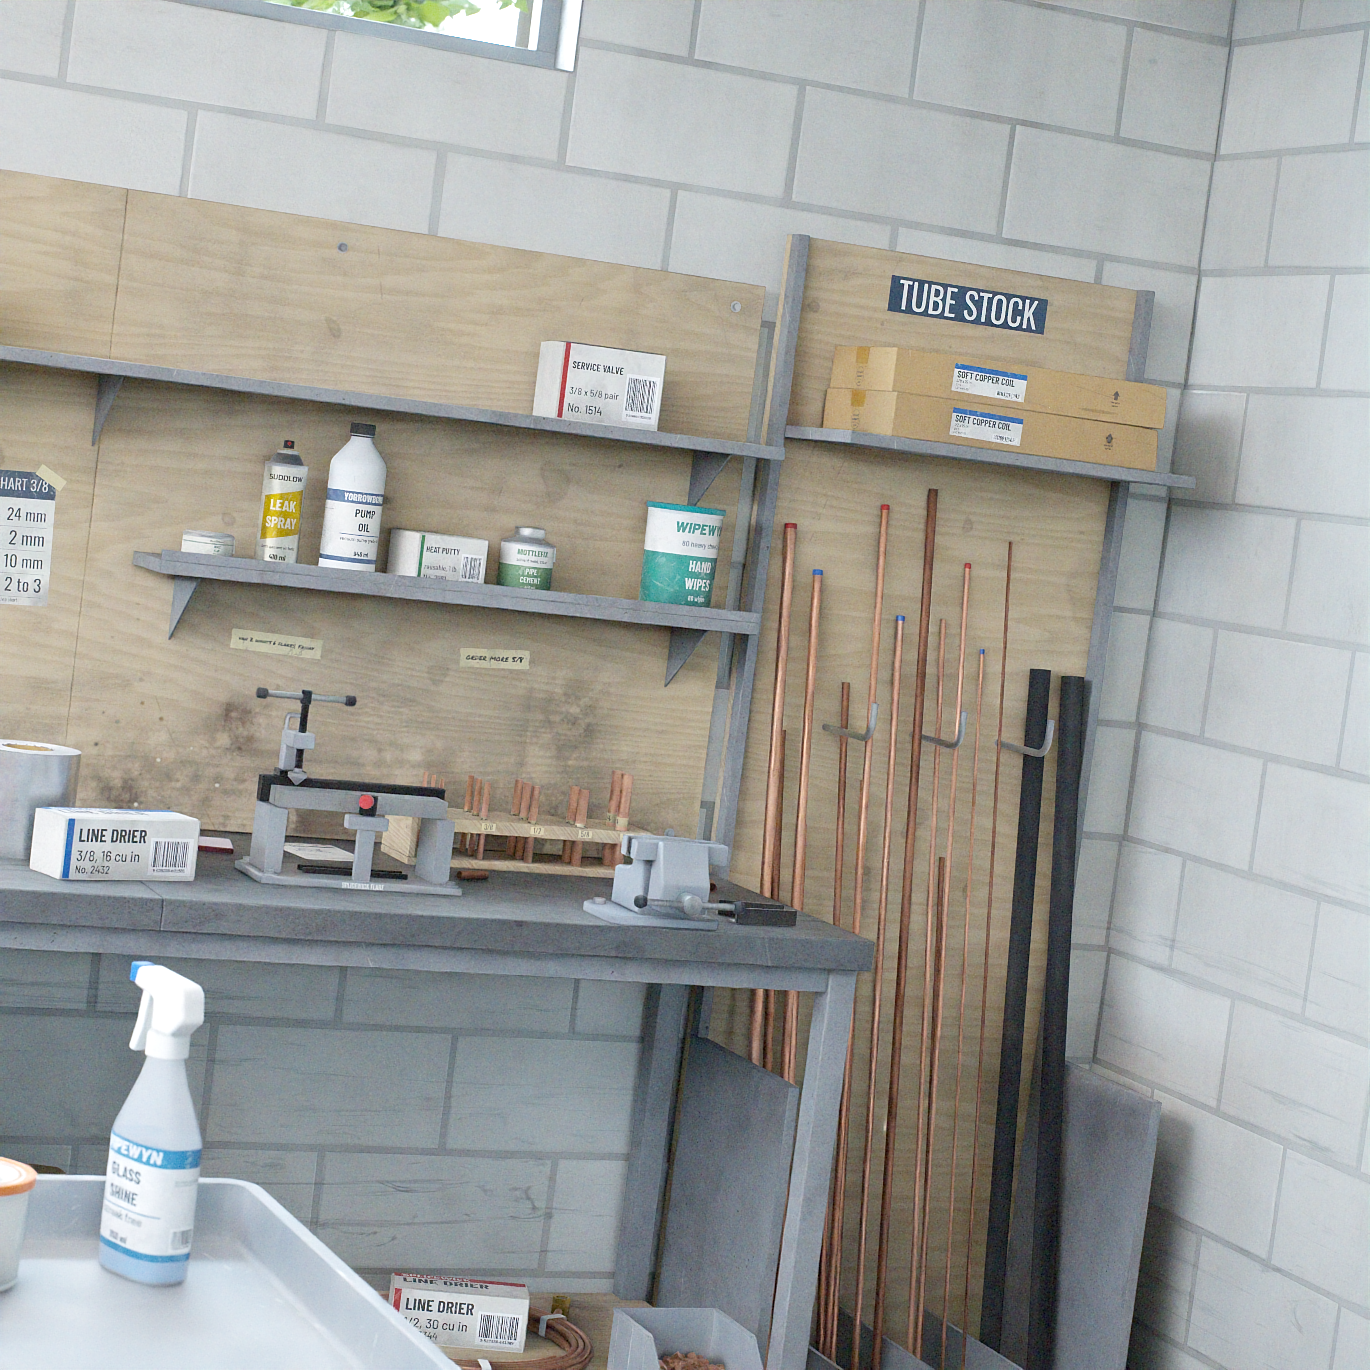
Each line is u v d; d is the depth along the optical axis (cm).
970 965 541.4
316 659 490.0
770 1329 512.2
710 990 519.0
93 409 471.9
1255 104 536.8
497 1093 512.6
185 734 483.0
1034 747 536.1
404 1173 507.7
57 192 466.3
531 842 486.7
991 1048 544.9
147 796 481.7
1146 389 512.1
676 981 449.5
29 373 467.6
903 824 533.2
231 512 482.0
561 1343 485.3
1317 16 521.9
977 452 500.5
